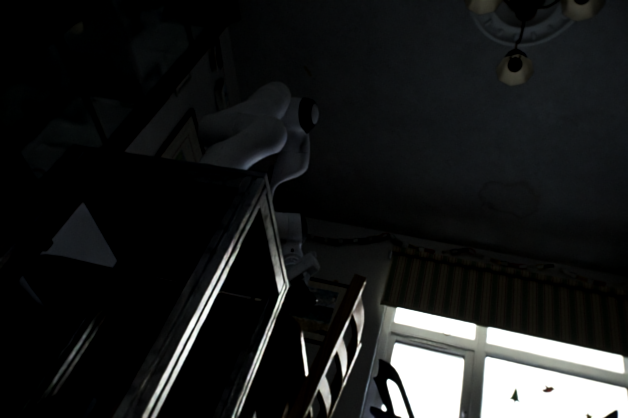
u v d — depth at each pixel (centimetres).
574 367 292.2
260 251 111.2
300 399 115.1
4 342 159.0
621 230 293.1
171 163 104.5
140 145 211.4
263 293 123.7
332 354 123.0
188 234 121.4
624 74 229.4
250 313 132.3
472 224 323.0
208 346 155.2
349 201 339.8
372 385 290.1
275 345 141.7
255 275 126.1
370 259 335.6
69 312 167.0
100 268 139.5
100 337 134.4
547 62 235.4
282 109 153.8
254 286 124.5
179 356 76.7
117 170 104.7
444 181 304.1
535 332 287.6
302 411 113.3
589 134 255.5
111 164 106.0
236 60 283.8
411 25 241.1
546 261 328.1
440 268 319.9
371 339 295.7
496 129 268.5
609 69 229.7
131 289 141.7
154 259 132.7
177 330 77.1
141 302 146.0
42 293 161.8
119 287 130.0
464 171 294.5
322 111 292.4
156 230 124.1
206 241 121.3
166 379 74.3
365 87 272.8
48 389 109.9
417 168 302.8
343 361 134.8
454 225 328.2
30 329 168.8
